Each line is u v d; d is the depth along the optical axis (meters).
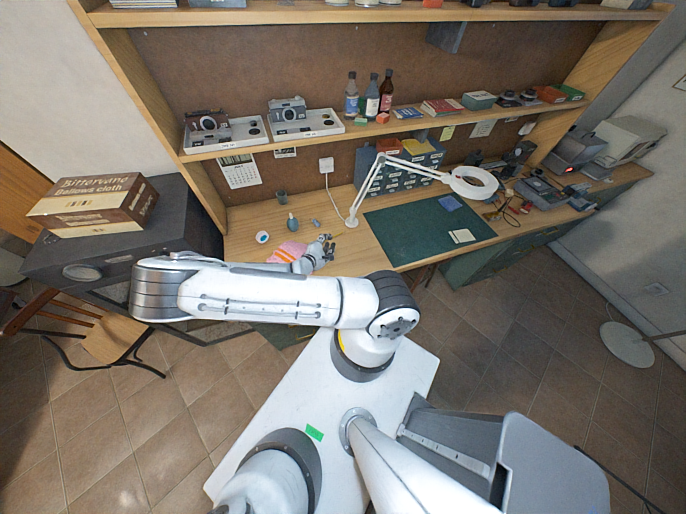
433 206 1.155
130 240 0.668
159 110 0.635
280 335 1.186
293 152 0.985
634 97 1.437
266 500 0.317
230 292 0.333
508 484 0.202
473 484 0.223
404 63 0.845
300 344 1.538
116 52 0.492
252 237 0.996
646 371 1.508
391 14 0.574
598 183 1.339
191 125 0.730
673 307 1.504
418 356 0.564
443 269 1.881
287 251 0.901
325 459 0.443
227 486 0.340
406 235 1.029
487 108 0.978
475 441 0.255
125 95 0.673
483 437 0.247
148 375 1.396
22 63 0.562
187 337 1.257
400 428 0.474
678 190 1.367
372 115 0.836
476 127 1.218
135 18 0.446
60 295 1.686
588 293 1.855
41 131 0.674
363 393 0.512
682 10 1.069
